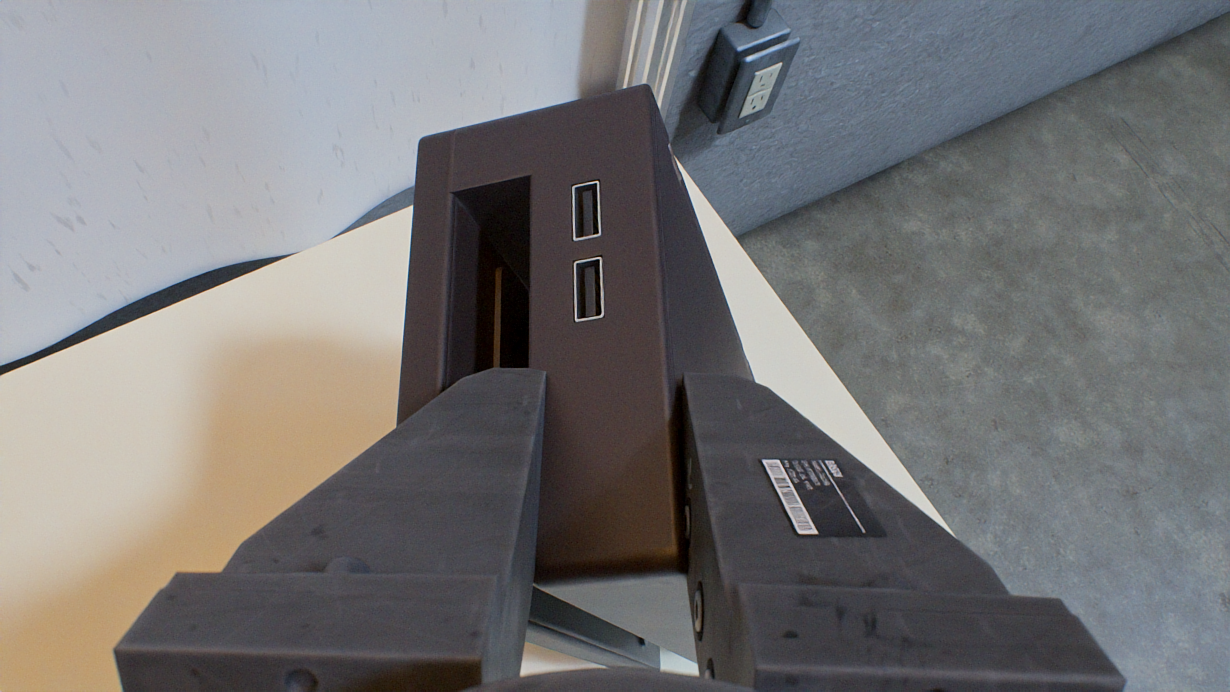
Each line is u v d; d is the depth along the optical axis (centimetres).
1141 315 137.2
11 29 24.5
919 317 132.6
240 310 37.4
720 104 90.4
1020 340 132.9
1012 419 127.1
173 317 36.9
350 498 11.7
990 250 139.3
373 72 33.3
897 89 119.0
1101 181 147.8
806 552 10.7
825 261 135.0
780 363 39.2
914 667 8.0
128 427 34.8
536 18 35.0
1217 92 159.6
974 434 125.4
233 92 29.5
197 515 33.7
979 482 122.4
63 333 35.8
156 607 8.5
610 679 6.4
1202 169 151.4
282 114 31.4
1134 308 137.6
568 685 6.4
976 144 148.3
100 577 32.4
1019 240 140.8
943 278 136.1
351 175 37.1
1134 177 149.0
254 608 8.5
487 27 34.2
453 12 32.9
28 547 32.5
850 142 126.5
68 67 26.4
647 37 36.5
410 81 34.9
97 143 29.3
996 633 8.4
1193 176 150.5
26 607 31.7
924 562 10.6
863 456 37.7
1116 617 116.4
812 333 129.5
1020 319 134.5
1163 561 120.5
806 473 12.5
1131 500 123.8
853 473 12.6
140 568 32.7
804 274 133.6
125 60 27.0
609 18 38.2
